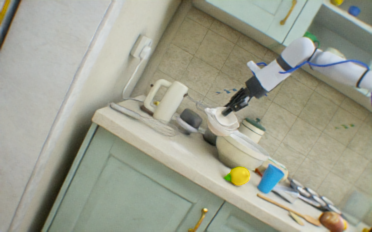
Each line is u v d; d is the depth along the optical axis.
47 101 0.831
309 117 1.451
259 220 0.975
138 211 1.036
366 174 1.447
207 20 1.455
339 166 1.463
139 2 0.960
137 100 1.371
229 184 0.982
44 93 0.829
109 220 1.059
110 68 1.059
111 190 1.039
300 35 1.120
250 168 1.135
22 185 0.887
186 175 0.952
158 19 1.276
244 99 0.954
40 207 1.139
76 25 0.785
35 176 0.890
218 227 1.000
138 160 1.006
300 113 1.455
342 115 1.424
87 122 1.146
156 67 1.537
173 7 1.392
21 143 0.865
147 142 0.955
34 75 0.826
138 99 1.409
